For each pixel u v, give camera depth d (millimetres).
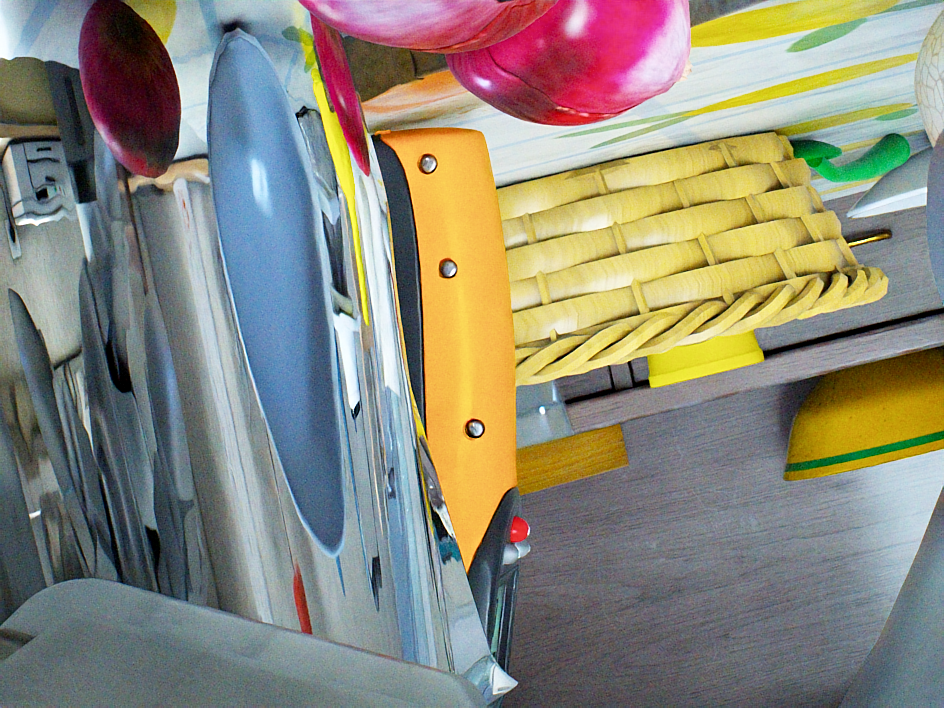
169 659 120
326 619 327
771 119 990
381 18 285
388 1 282
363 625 332
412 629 341
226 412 324
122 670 119
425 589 349
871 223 2726
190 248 325
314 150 342
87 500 317
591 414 2702
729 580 3134
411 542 347
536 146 865
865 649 3111
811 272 1016
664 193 998
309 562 327
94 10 326
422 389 677
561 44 396
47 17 324
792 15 673
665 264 985
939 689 88
